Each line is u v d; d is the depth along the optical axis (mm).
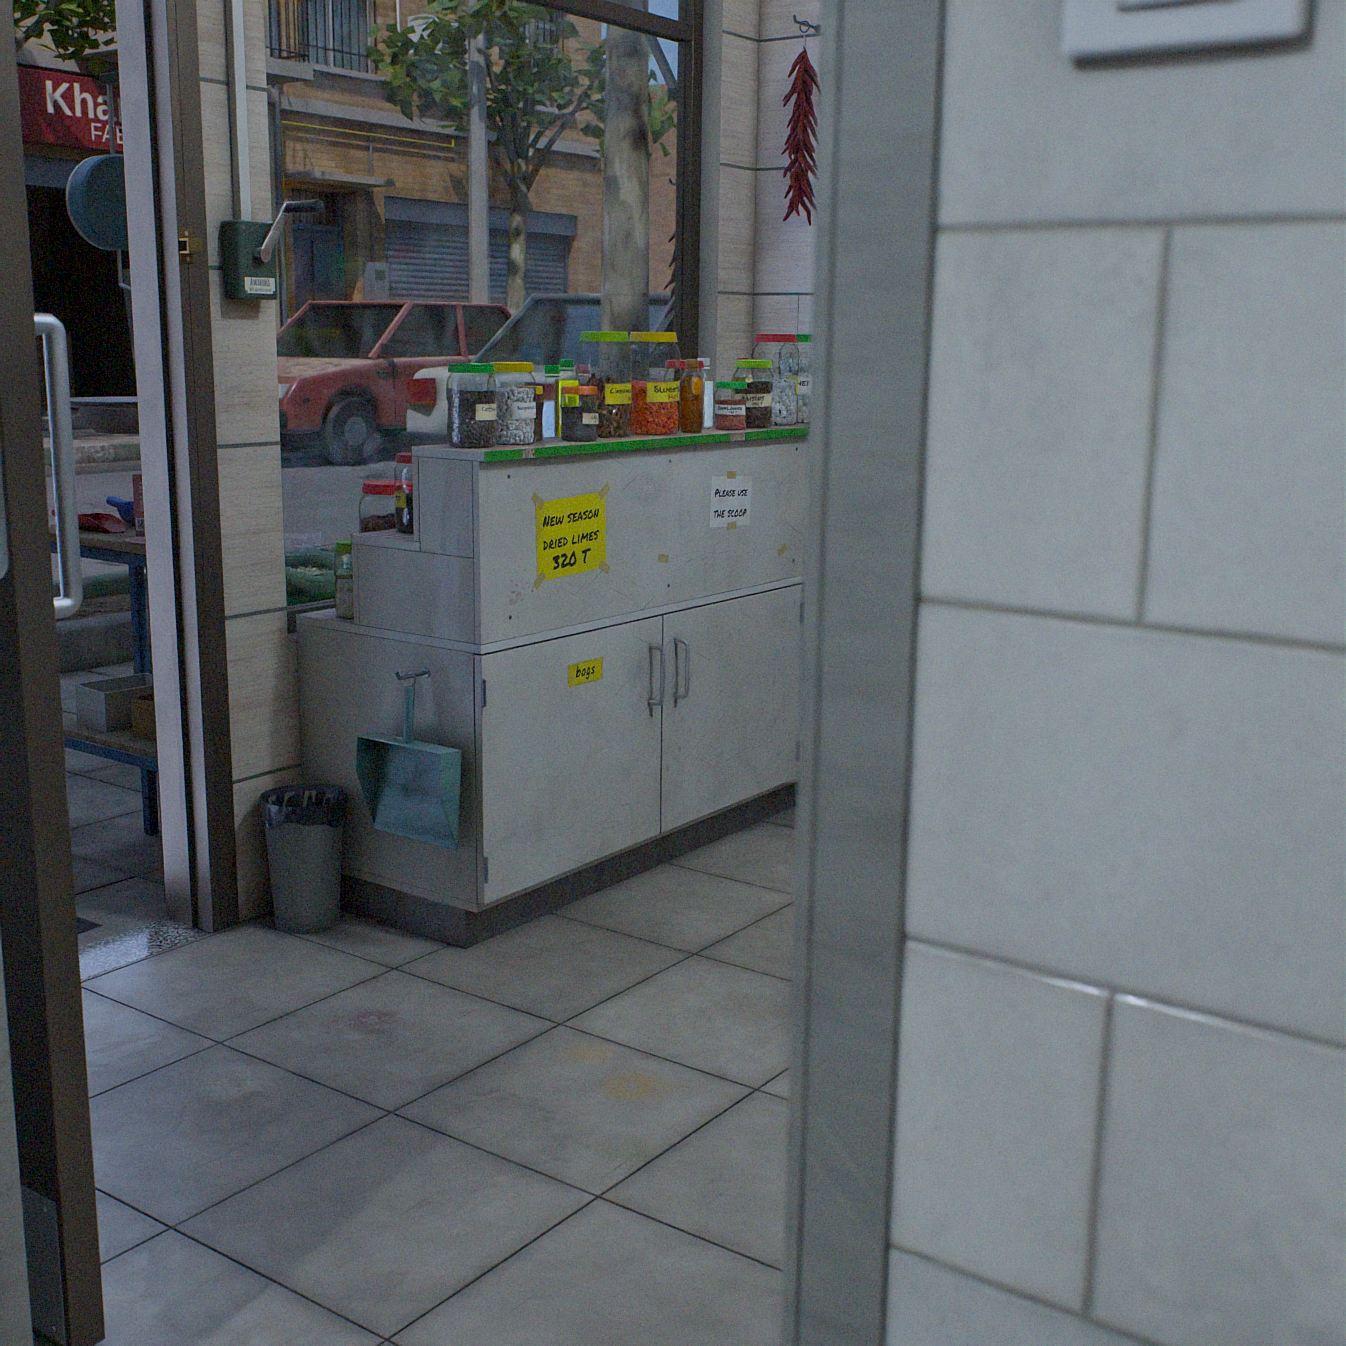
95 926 3157
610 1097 2482
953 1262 717
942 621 668
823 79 655
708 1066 2591
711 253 4224
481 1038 2683
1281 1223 625
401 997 2843
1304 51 551
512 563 2953
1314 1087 608
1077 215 606
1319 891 595
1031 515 637
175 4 2788
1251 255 572
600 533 3153
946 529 660
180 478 2961
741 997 2862
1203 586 601
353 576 3080
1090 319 610
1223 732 606
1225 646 600
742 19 4158
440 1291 1976
